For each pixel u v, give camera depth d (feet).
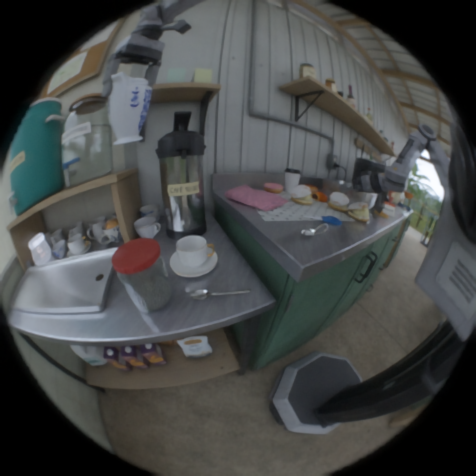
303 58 1.591
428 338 0.411
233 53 1.308
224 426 1.302
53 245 1.087
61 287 0.742
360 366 2.047
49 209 1.149
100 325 0.643
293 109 2.224
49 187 0.732
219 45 1.135
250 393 1.967
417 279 0.373
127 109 0.483
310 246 1.040
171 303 0.944
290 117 2.338
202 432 1.123
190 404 1.639
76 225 1.436
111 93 0.364
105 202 1.757
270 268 1.242
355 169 2.820
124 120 0.522
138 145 1.641
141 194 2.001
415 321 2.429
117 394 1.271
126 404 1.164
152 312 0.853
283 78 1.825
